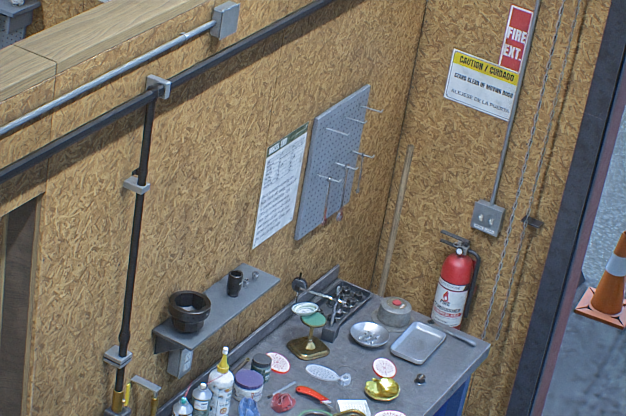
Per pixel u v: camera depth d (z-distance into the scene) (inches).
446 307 261.36
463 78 251.18
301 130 225.04
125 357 196.79
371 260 270.04
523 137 249.89
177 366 213.27
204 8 187.98
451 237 262.90
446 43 250.59
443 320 262.56
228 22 190.84
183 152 196.52
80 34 171.21
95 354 195.17
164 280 204.55
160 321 207.78
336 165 239.24
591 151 241.19
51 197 173.17
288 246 236.30
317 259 248.30
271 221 227.30
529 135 249.25
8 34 292.67
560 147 247.31
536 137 248.73
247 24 199.13
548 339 259.16
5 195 164.97
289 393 228.12
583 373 308.85
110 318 195.28
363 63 236.22
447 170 258.74
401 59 248.99
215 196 208.81
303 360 235.52
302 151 227.99
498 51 246.68
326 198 234.49
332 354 238.19
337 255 255.23
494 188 254.22
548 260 251.56
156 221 196.81
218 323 209.95
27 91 161.65
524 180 252.47
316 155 231.22
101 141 178.27
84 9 283.15
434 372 238.21
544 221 253.32
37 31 290.28
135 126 183.78
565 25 239.60
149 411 214.63
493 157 253.76
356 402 227.27
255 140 213.33
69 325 186.86
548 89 244.79
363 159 241.85
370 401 229.46
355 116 238.85
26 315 179.99
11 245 177.18
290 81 216.24
